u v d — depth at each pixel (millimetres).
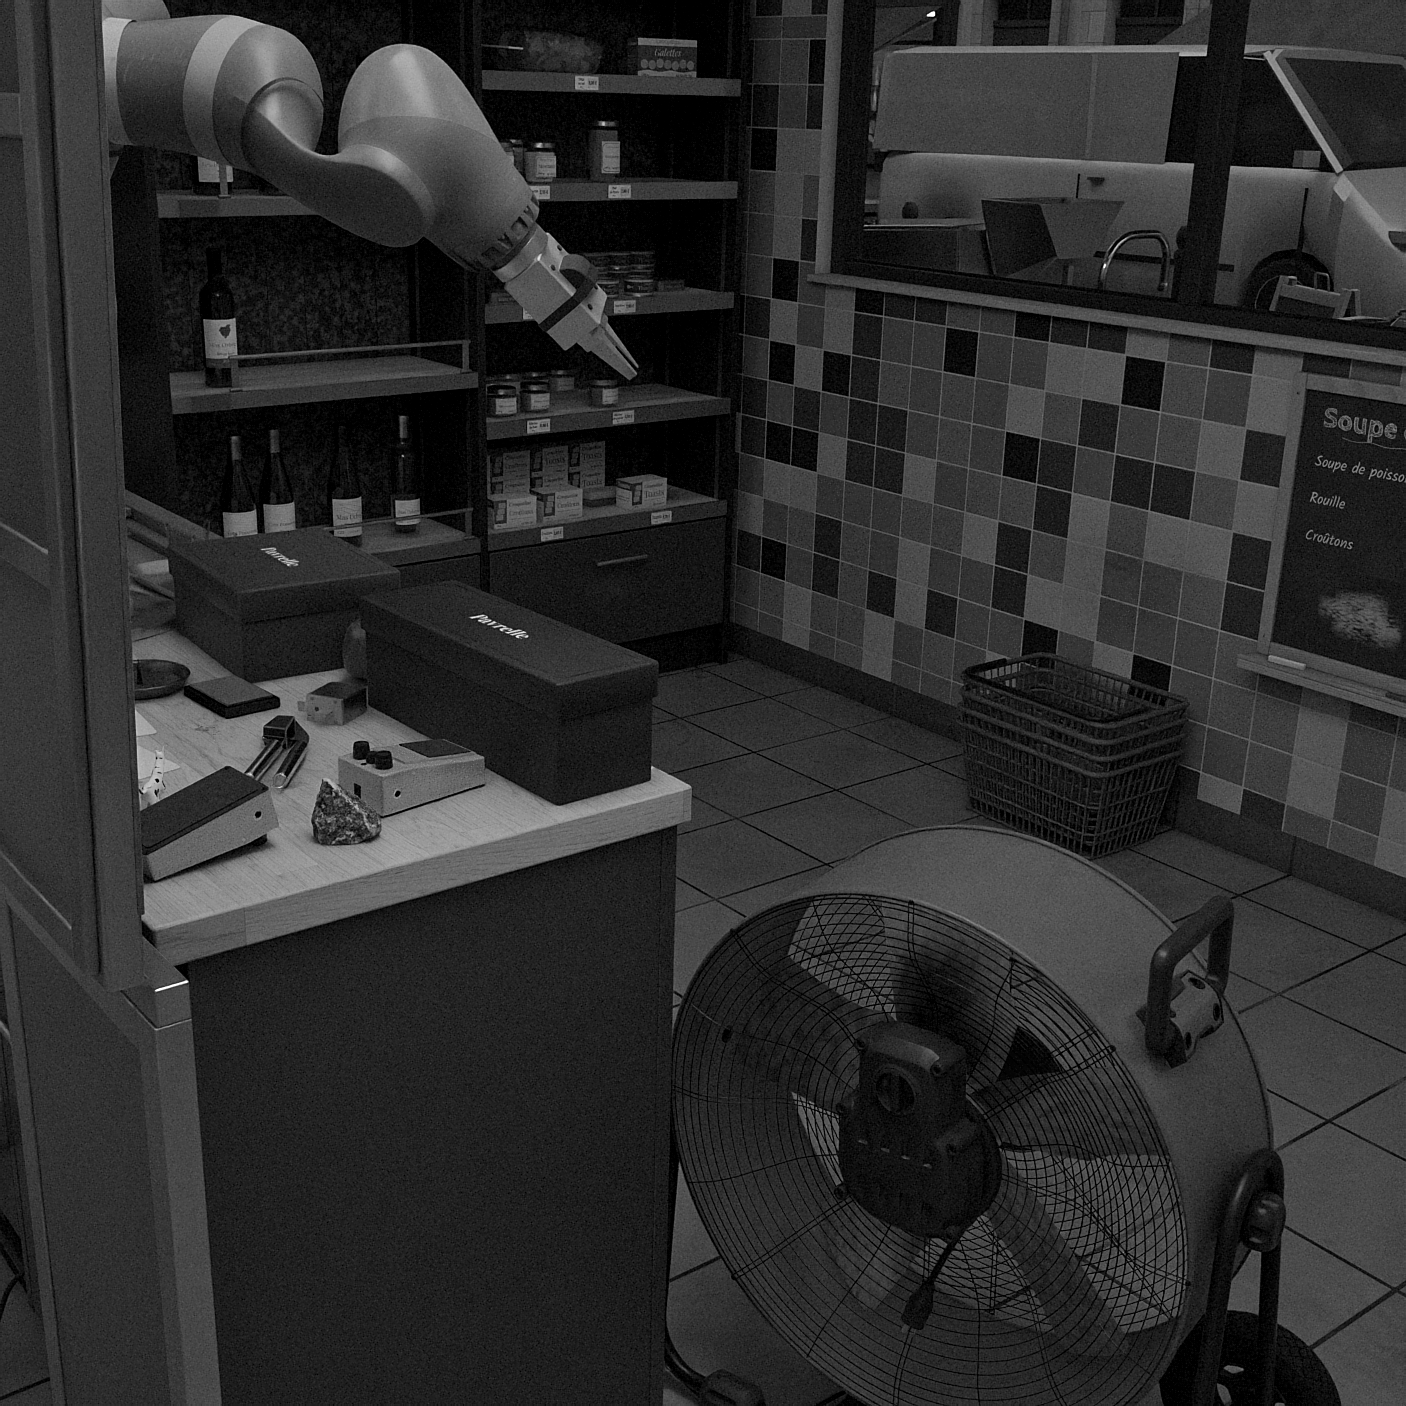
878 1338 2102
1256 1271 2428
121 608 1208
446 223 1613
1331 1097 2862
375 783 1619
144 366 3793
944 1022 1875
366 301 4342
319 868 1516
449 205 1597
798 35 4399
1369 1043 3032
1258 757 3701
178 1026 1325
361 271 4311
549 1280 1804
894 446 4396
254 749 1784
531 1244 1774
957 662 4359
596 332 1709
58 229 1123
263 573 2012
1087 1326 1934
